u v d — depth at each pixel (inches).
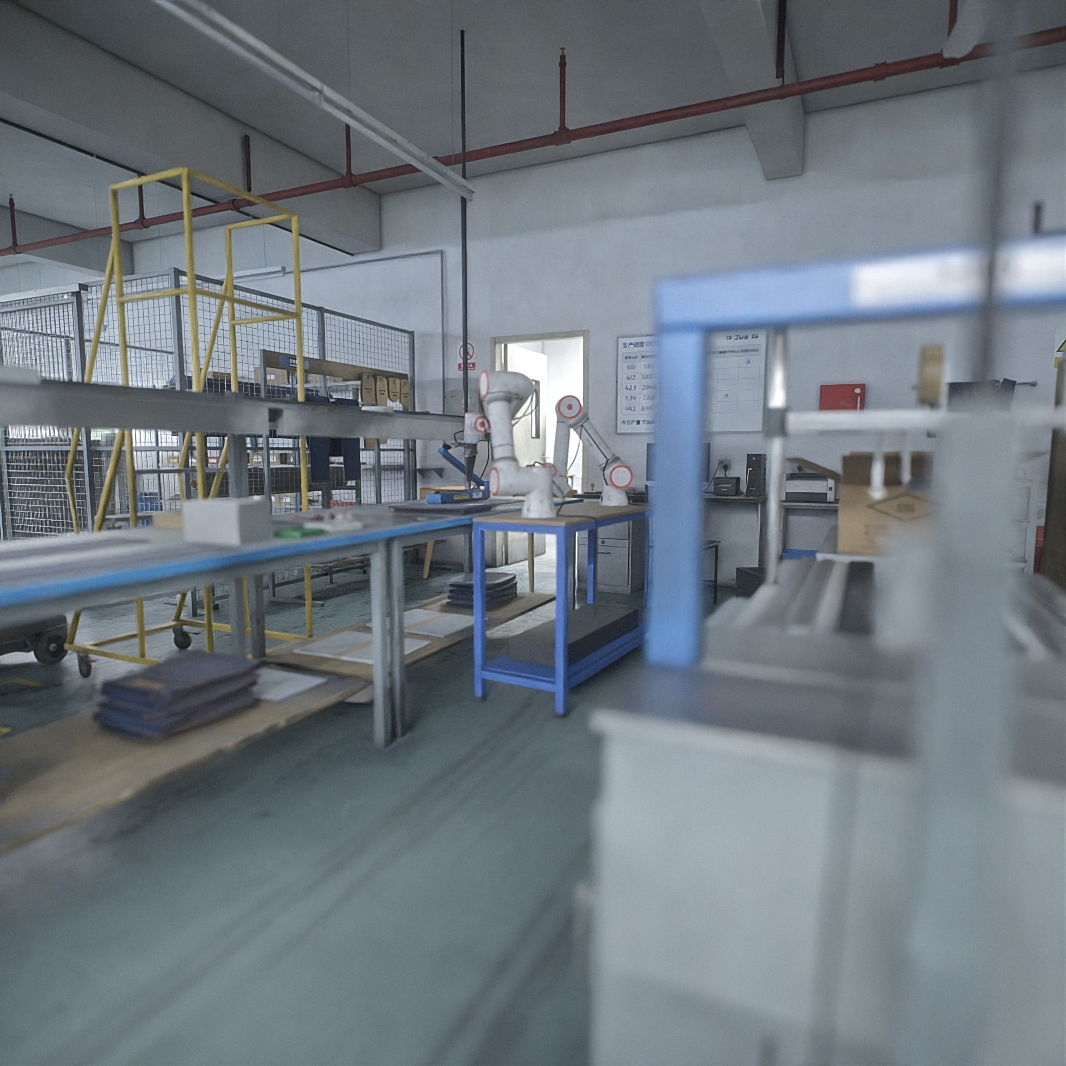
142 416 86.67
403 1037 50.93
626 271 228.15
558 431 142.37
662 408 45.65
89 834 78.02
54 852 74.50
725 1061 37.63
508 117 203.79
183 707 82.52
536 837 77.47
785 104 163.72
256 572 78.13
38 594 56.10
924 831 23.34
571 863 72.56
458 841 76.66
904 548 22.29
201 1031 51.45
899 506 96.60
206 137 196.25
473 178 248.02
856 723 24.47
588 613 141.77
